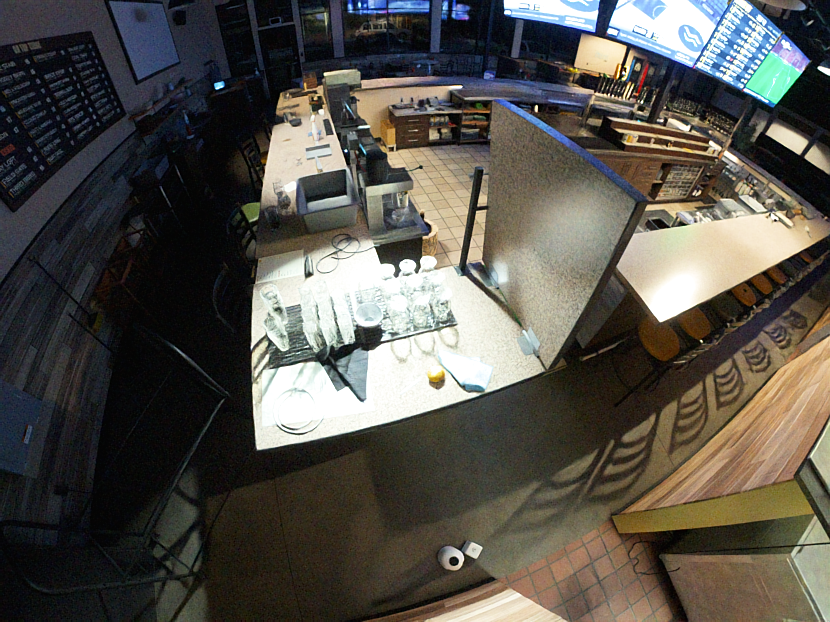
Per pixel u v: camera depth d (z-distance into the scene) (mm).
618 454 1996
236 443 2063
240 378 2409
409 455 2078
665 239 2005
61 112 1643
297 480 1932
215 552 1542
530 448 2087
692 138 3729
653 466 1897
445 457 2068
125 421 2054
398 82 4656
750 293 2222
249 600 1372
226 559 1524
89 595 823
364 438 2151
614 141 3337
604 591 1379
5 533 786
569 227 879
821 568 524
